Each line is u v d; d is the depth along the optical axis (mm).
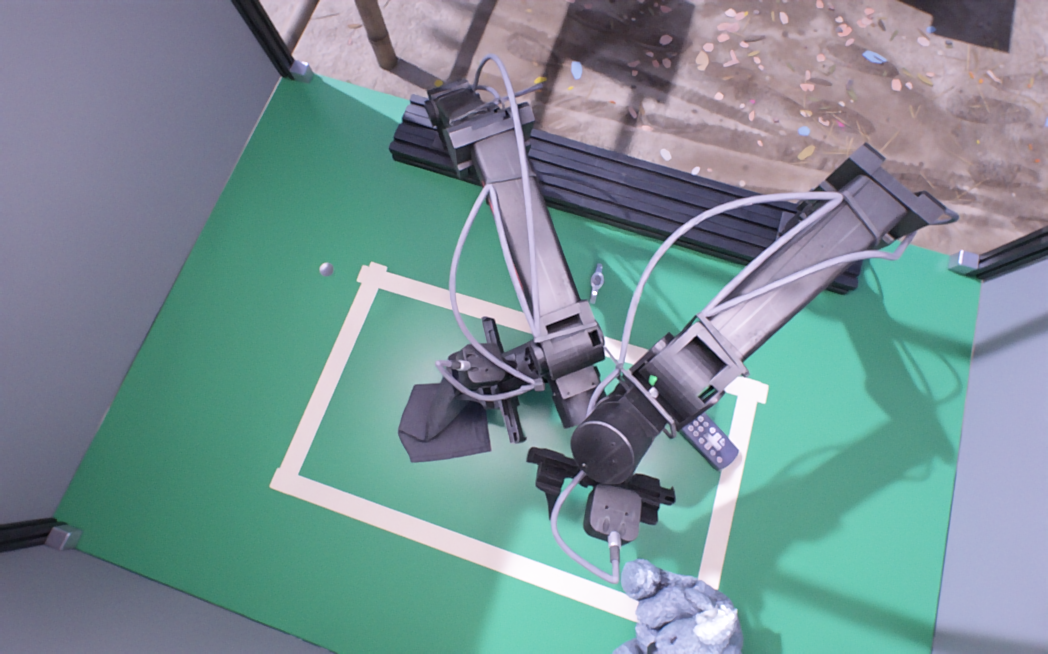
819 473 797
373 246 901
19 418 702
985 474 742
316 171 938
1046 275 748
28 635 564
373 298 877
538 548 778
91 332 767
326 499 800
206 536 791
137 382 850
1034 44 1958
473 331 861
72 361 752
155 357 860
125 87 700
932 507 782
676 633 623
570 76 1961
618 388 511
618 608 756
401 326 865
